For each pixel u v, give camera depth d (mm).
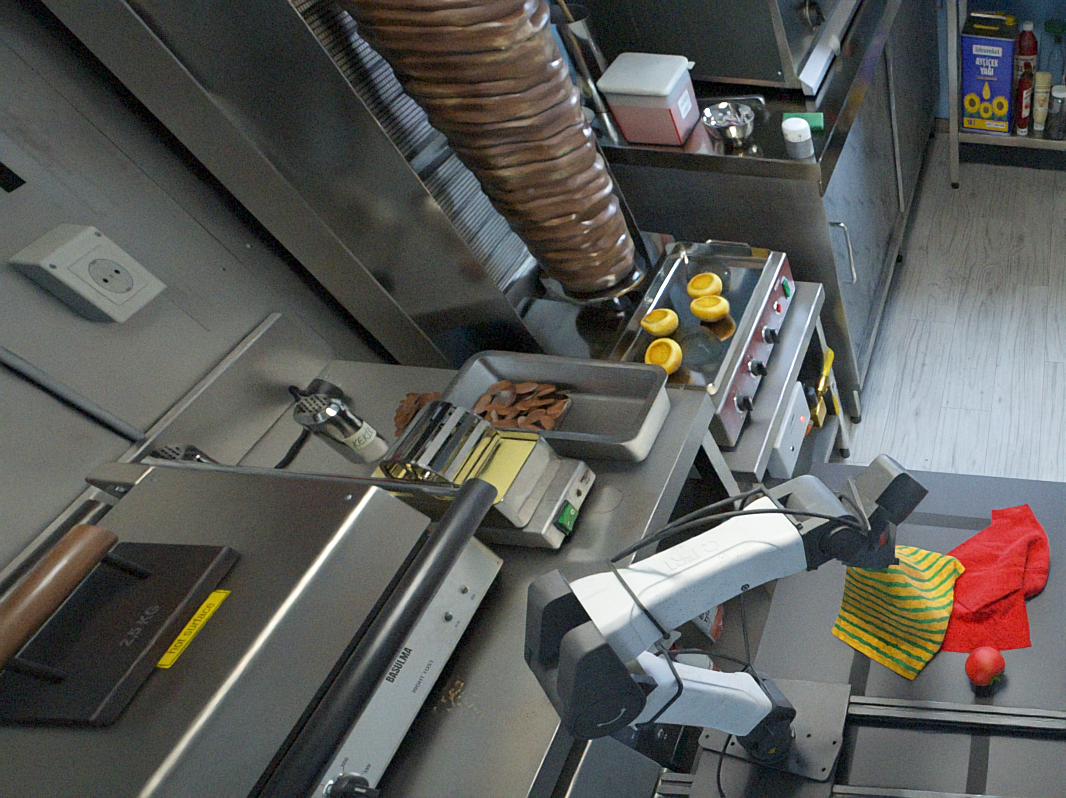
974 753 919
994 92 2659
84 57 761
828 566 1071
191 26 722
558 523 855
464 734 745
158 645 570
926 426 2202
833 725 894
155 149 829
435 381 1033
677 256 1416
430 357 1124
